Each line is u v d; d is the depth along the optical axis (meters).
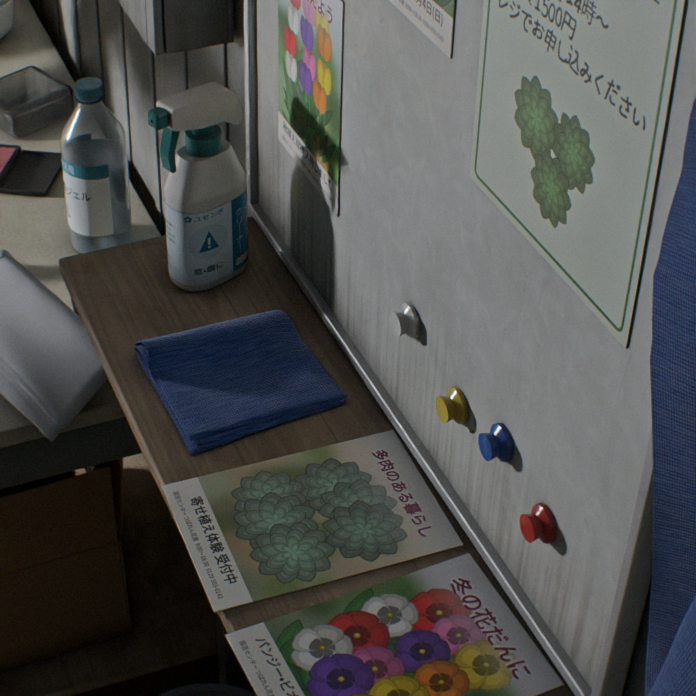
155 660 2.085
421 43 1.043
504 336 1.031
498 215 0.994
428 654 1.068
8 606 1.980
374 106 1.155
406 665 1.059
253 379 1.305
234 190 1.371
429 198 1.097
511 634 1.085
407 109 1.095
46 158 2.109
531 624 1.083
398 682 1.047
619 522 0.932
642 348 0.854
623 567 0.923
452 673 1.054
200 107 1.306
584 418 0.945
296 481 1.210
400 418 1.258
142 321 1.377
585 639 1.019
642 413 0.872
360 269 1.274
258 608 1.101
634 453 0.893
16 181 2.058
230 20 1.486
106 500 1.933
